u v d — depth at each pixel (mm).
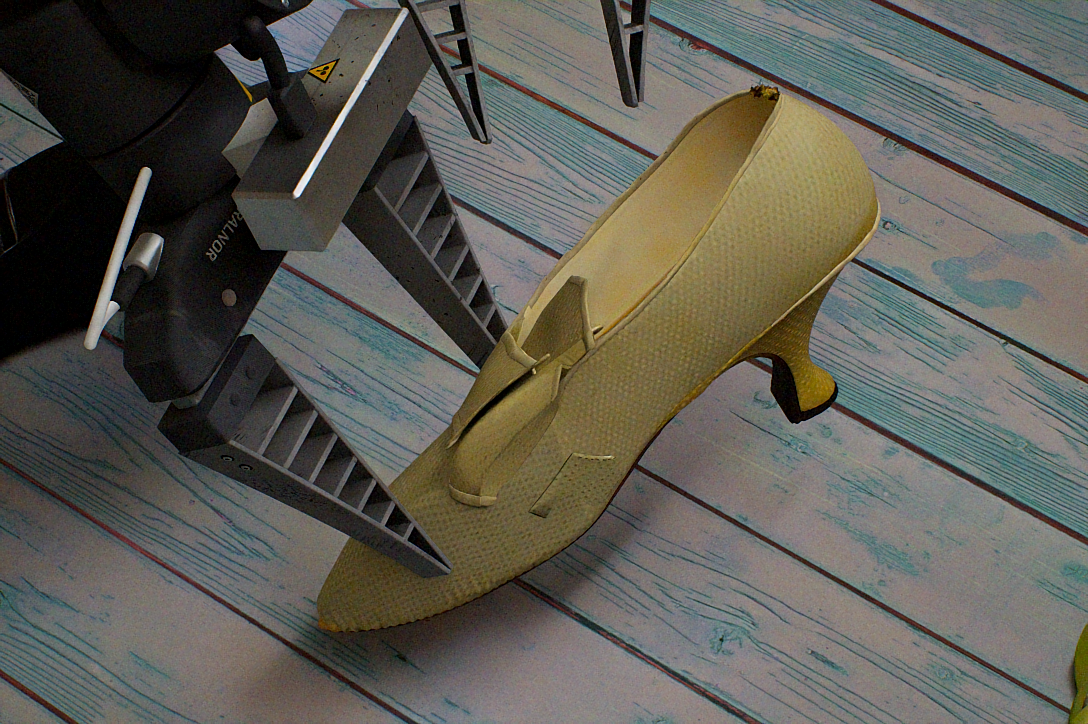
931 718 1018
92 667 1027
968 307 1160
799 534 1076
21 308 1103
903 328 1151
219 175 865
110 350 1135
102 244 1120
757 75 1256
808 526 1078
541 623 1044
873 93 1249
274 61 813
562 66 1258
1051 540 1076
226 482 1088
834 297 1162
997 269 1175
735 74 1256
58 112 851
